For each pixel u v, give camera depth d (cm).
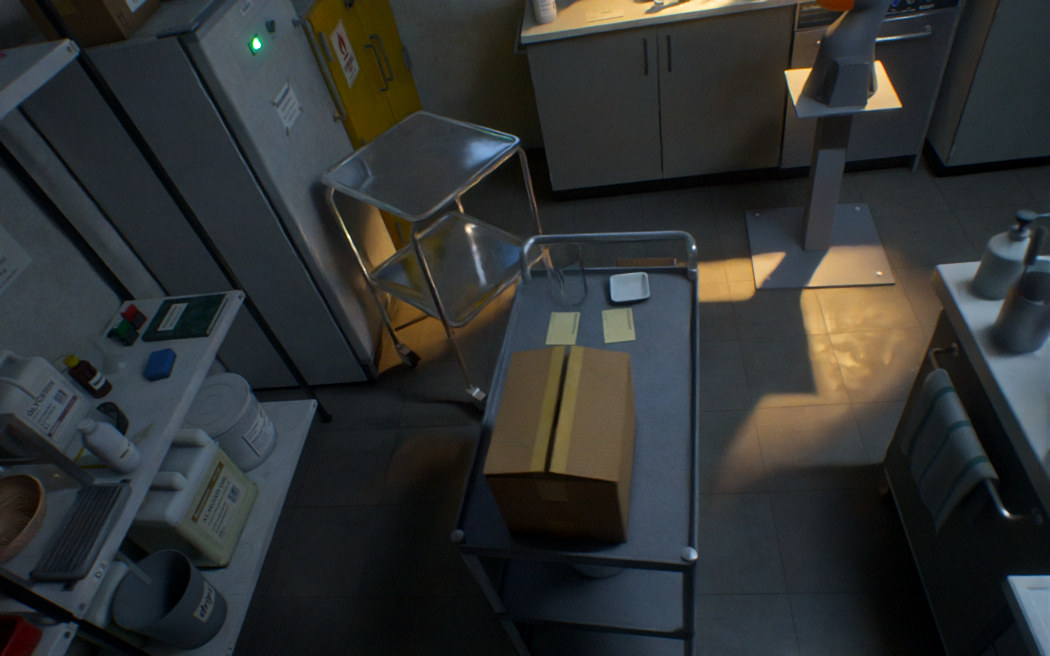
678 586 146.5
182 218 213.2
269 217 210.8
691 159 304.0
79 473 163.1
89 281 207.8
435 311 228.4
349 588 214.2
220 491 207.0
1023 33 244.5
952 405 133.6
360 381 271.4
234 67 183.6
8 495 163.8
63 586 147.1
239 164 196.4
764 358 247.4
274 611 213.3
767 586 191.5
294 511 238.2
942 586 159.6
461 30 329.8
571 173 313.7
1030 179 287.3
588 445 107.6
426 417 257.0
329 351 258.4
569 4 278.2
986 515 135.6
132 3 177.4
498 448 111.2
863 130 286.4
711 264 286.5
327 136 237.3
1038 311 116.8
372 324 265.2
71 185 203.7
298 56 220.1
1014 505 124.6
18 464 161.3
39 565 149.6
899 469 182.8
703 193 321.0
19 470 174.4
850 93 218.5
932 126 297.2
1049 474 108.4
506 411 116.2
